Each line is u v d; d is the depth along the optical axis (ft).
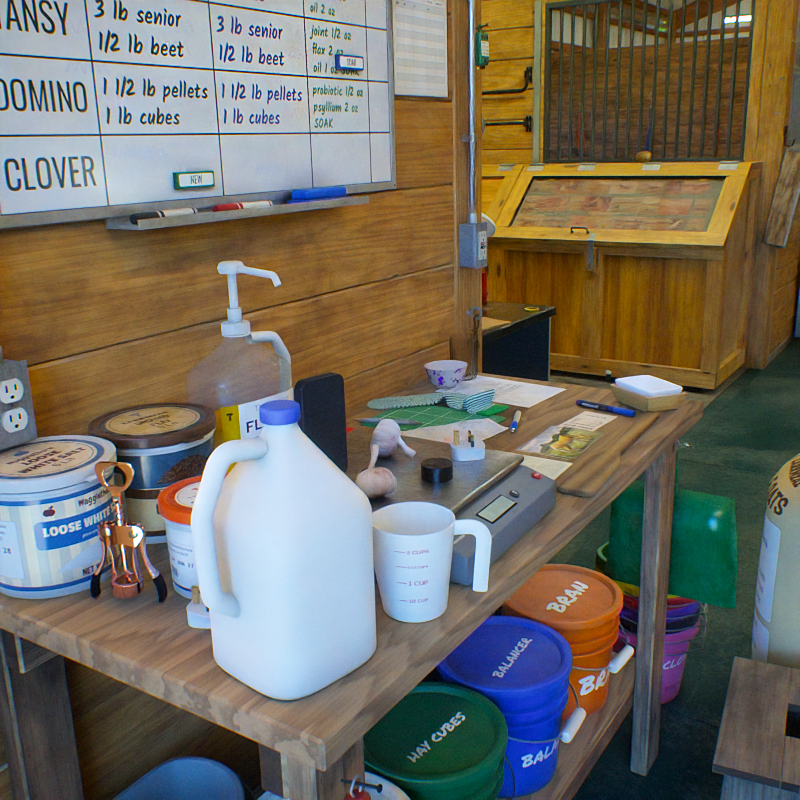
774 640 6.631
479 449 4.328
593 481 4.621
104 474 3.612
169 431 4.036
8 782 4.192
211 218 4.482
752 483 12.113
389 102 5.970
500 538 3.828
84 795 4.589
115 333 4.378
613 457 4.960
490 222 7.776
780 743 5.450
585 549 10.297
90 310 4.238
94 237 4.205
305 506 2.821
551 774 5.457
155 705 4.931
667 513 6.179
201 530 2.744
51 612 3.522
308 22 5.202
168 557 3.969
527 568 3.882
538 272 17.620
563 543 4.208
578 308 17.343
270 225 5.215
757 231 17.363
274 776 3.042
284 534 2.756
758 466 12.727
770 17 16.352
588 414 5.852
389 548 3.283
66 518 3.568
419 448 4.552
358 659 3.059
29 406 3.848
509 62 19.351
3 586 3.651
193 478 3.808
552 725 5.307
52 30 3.839
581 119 18.831
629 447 5.221
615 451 5.054
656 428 5.548
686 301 16.167
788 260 18.974
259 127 4.973
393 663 3.116
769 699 5.875
